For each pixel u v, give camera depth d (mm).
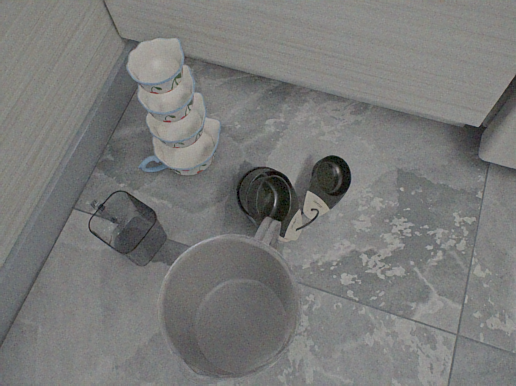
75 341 676
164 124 708
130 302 694
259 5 595
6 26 541
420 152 765
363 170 758
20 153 624
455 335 653
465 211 722
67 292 704
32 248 689
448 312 665
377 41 583
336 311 674
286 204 660
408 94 651
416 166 756
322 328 665
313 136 787
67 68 667
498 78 570
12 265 656
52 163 696
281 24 612
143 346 668
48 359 668
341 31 588
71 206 756
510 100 619
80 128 734
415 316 665
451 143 769
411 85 632
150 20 697
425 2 509
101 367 660
